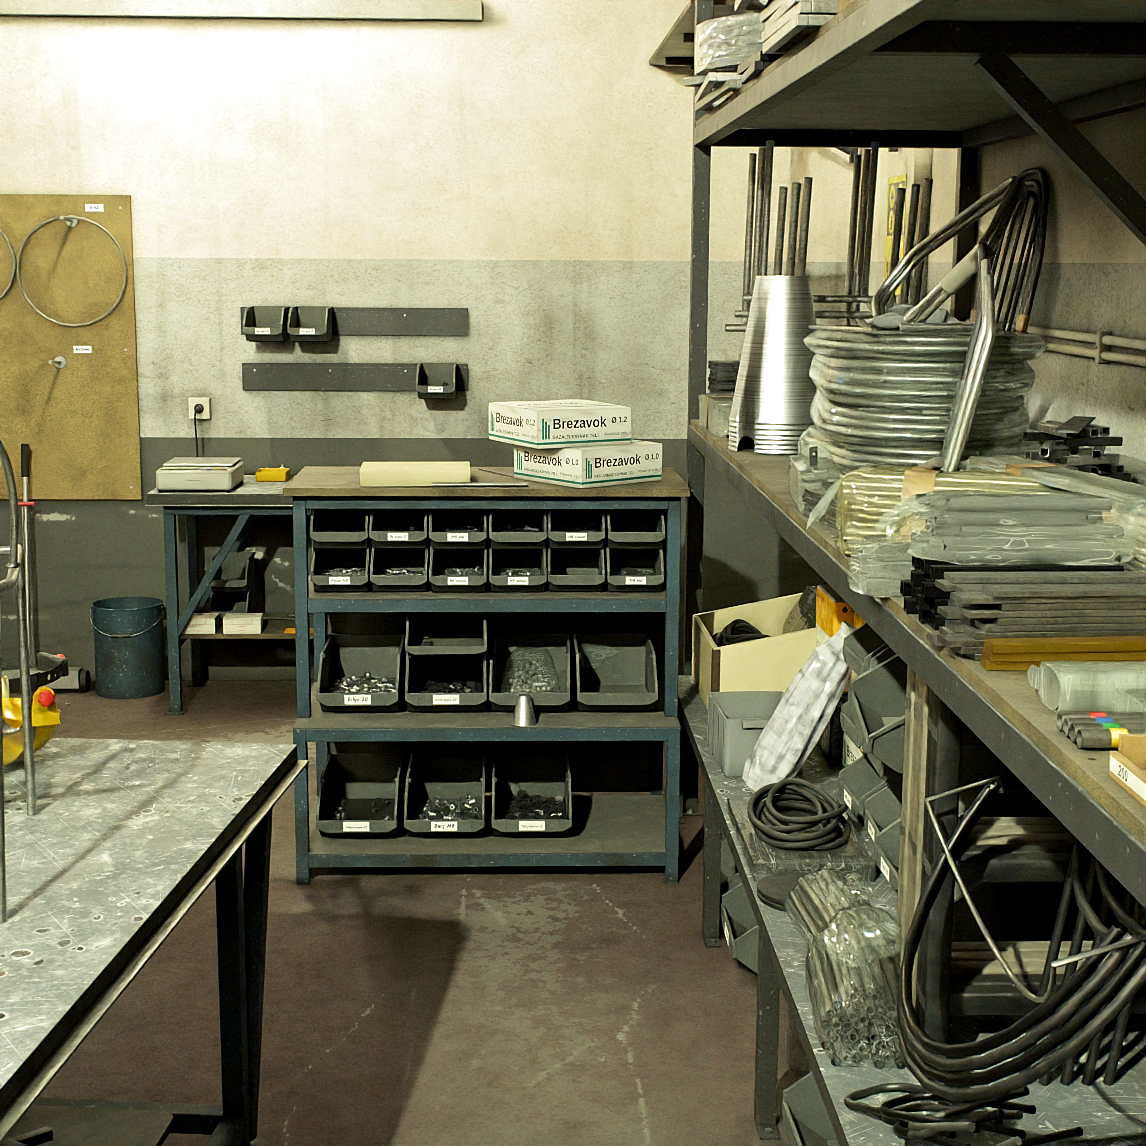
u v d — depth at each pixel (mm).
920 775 2815
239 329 6892
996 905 3155
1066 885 2610
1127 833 1501
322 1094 3598
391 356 6931
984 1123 2388
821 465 3371
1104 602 2071
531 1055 3780
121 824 2817
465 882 4829
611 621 5267
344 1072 3696
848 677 4046
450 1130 3452
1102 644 2006
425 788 5197
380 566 5023
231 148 6768
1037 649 1999
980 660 2043
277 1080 3658
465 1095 3597
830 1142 3394
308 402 6952
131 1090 3610
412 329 6902
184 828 2800
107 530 7016
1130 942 2036
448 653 4791
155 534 7025
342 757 5171
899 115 4598
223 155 6771
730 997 4085
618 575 4806
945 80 3712
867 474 2755
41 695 3048
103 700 6791
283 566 7066
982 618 2101
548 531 4782
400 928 4494
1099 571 2243
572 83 6768
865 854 3620
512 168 6817
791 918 3371
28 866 2620
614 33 6740
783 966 3141
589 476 4706
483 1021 3948
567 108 6784
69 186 6772
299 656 4789
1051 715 1818
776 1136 3426
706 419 4872
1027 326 4400
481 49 6734
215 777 3076
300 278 6865
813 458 3350
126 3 6611
